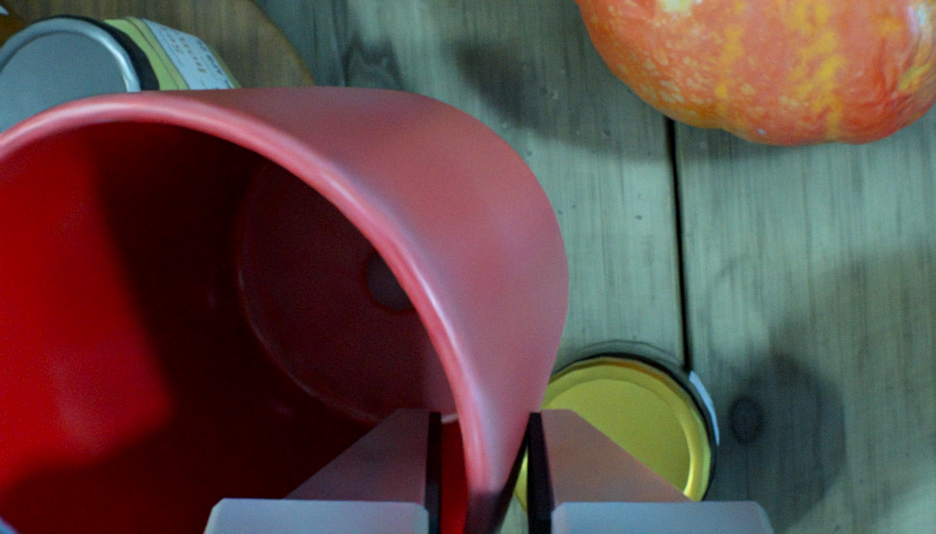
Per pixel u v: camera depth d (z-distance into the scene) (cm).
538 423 20.6
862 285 51.2
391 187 18.3
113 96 18.4
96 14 53.0
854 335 51.4
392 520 16.1
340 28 55.3
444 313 17.5
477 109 54.2
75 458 24.4
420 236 17.8
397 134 20.9
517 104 53.9
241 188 28.0
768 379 52.1
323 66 55.5
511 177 24.3
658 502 16.4
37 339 23.8
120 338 25.9
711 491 52.7
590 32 47.1
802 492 51.9
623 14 44.5
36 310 23.6
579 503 16.4
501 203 22.3
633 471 18.4
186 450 26.4
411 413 20.8
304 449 28.0
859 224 51.2
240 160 27.2
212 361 28.0
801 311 51.8
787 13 42.1
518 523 54.4
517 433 19.6
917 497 51.0
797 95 43.5
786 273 51.8
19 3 53.8
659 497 17.5
